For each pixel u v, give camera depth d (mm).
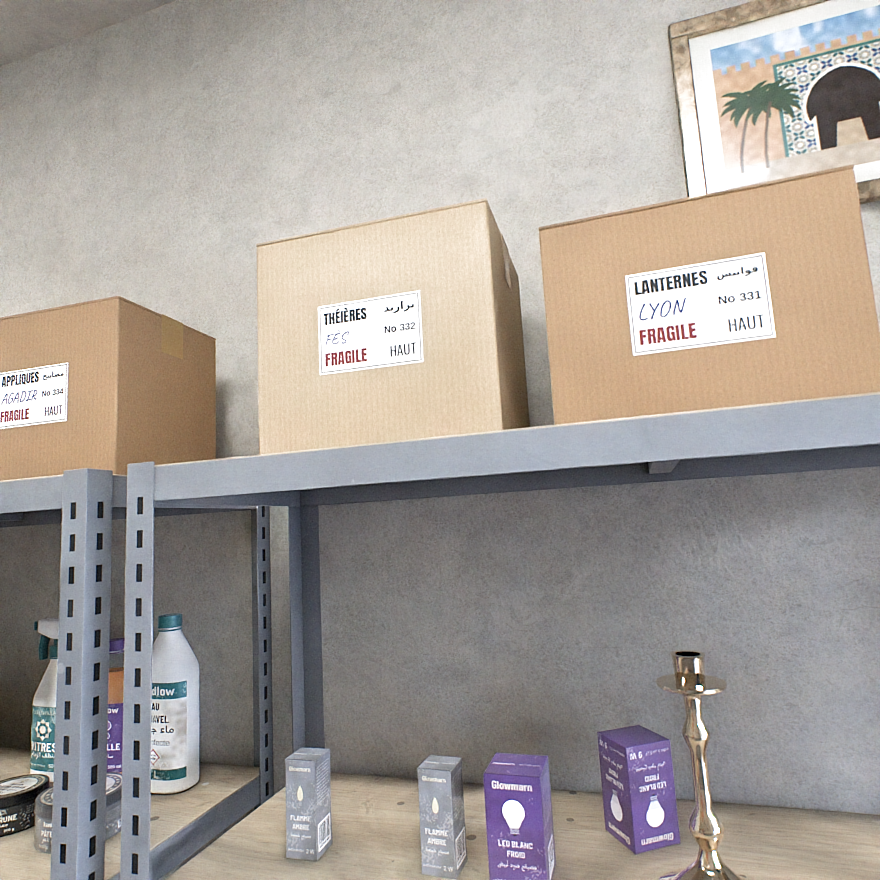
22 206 1375
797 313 575
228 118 1220
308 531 1052
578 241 648
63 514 733
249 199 1181
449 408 675
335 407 714
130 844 652
